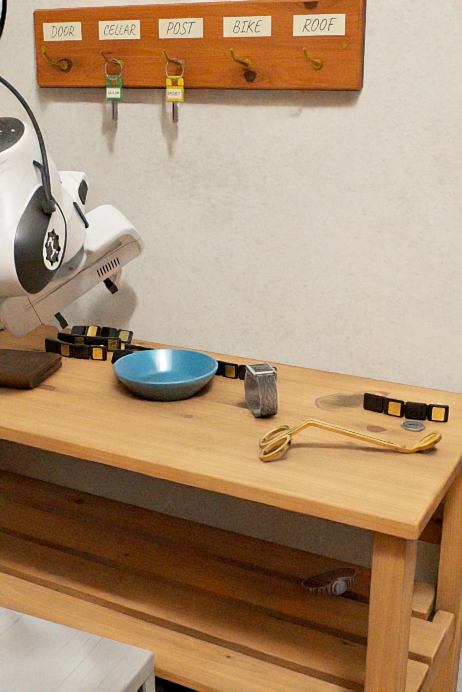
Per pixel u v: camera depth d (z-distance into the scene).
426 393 0.994
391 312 1.028
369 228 1.011
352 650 0.948
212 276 1.130
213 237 1.113
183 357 1.049
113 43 1.082
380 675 0.783
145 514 1.240
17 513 1.241
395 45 0.940
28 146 0.850
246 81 1.013
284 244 1.069
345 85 0.960
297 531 1.179
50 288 1.033
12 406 0.954
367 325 1.047
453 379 1.014
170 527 1.204
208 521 1.247
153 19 1.047
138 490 1.294
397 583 0.748
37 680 0.590
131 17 1.060
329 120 0.998
